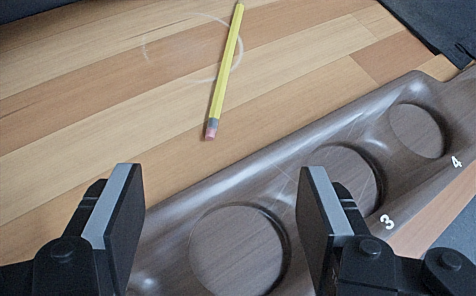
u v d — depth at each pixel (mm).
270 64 280
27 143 193
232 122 242
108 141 210
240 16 291
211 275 177
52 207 180
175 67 253
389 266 80
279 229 201
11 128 195
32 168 187
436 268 81
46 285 62
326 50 306
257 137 241
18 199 176
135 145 213
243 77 265
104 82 230
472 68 323
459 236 1332
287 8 323
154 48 257
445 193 259
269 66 278
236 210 200
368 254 82
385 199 223
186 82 249
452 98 291
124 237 92
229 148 231
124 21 263
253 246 191
